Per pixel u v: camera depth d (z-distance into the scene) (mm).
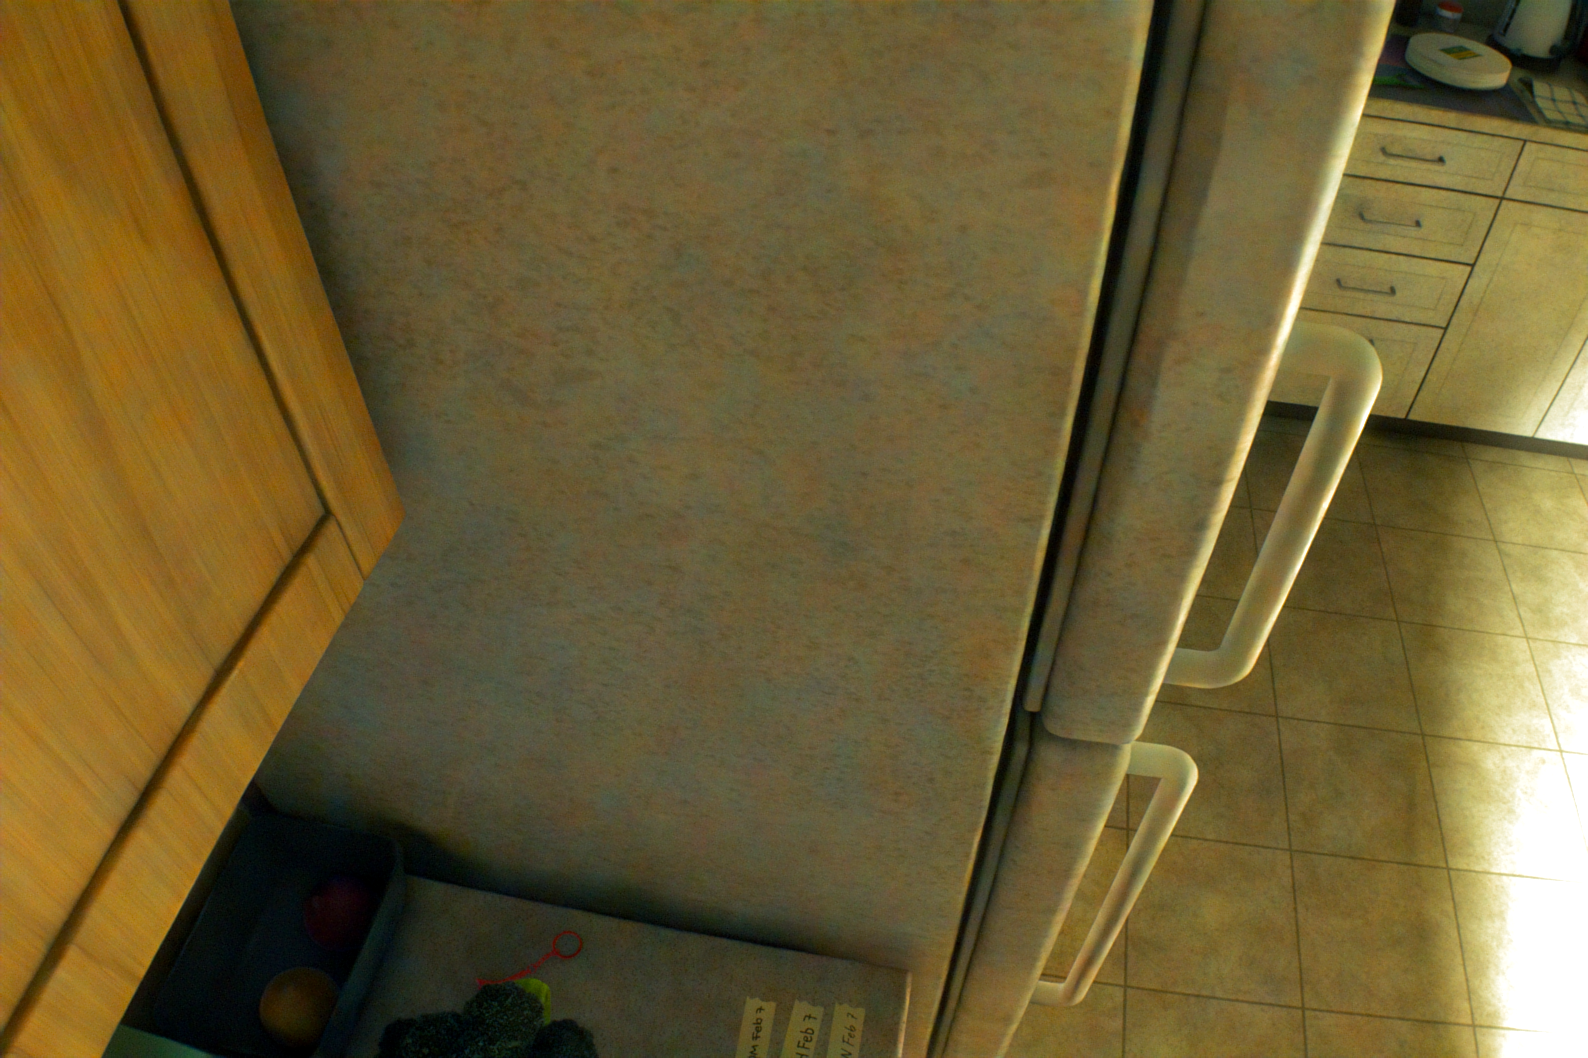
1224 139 358
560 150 412
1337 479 492
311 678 752
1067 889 761
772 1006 842
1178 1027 1683
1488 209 2139
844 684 629
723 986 855
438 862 948
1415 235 2223
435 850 929
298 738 827
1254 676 2170
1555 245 2156
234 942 857
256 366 425
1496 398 2466
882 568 551
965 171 387
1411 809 1940
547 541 587
